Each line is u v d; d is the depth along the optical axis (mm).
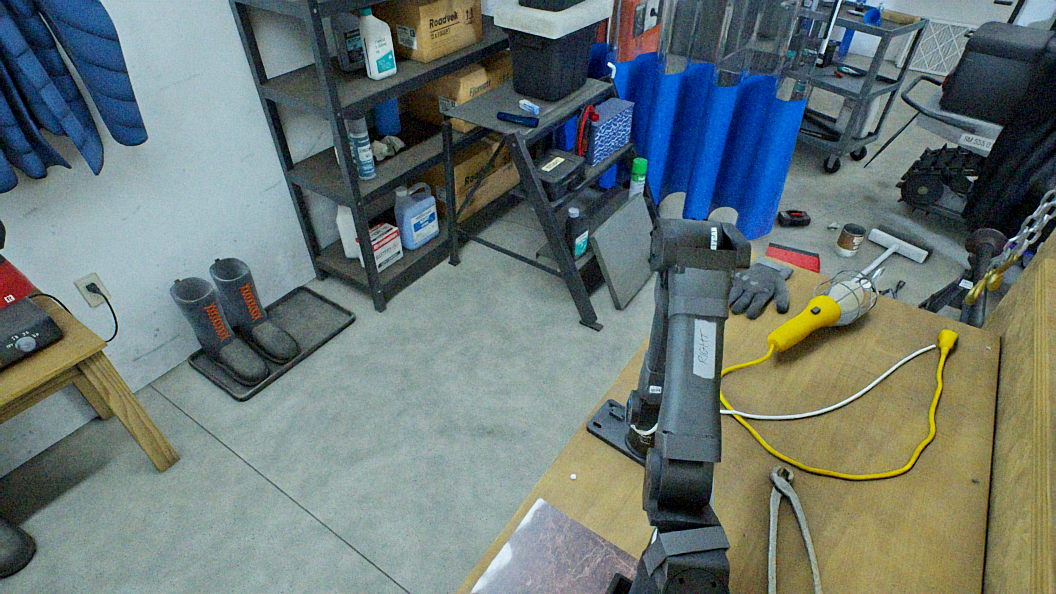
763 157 2474
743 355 1039
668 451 555
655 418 773
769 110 2382
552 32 2069
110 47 1455
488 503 1780
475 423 2010
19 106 1418
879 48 2908
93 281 1829
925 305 2507
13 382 1406
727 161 2768
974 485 844
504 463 1889
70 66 1575
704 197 2761
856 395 964
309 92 1955
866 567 751
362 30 1943
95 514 1736
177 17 1748
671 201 3162
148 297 2004
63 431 1935
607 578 735
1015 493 772
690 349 563
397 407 2059
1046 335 443
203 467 1863
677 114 2684
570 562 750
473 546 1676
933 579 740
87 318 1861
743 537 779
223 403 2062
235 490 1803
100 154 1599
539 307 2479
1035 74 2342
